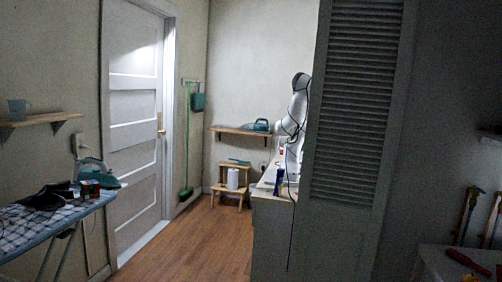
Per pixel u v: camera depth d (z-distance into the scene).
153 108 2.587
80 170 1.494
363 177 1.210
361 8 1.099
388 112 1.135
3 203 1.187
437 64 1.184
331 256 1.307
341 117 1.199
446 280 0.881
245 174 3.626
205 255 2.425
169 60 2.621
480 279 0.883
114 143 2.091
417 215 1.327
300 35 3.173
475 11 1.108
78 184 1.482
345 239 1.274
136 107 2.329
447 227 1.310
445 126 1.227
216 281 2.110
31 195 1.259
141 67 2.324
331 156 1.225
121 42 2.031
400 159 1.293
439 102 1.213
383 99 1.129
